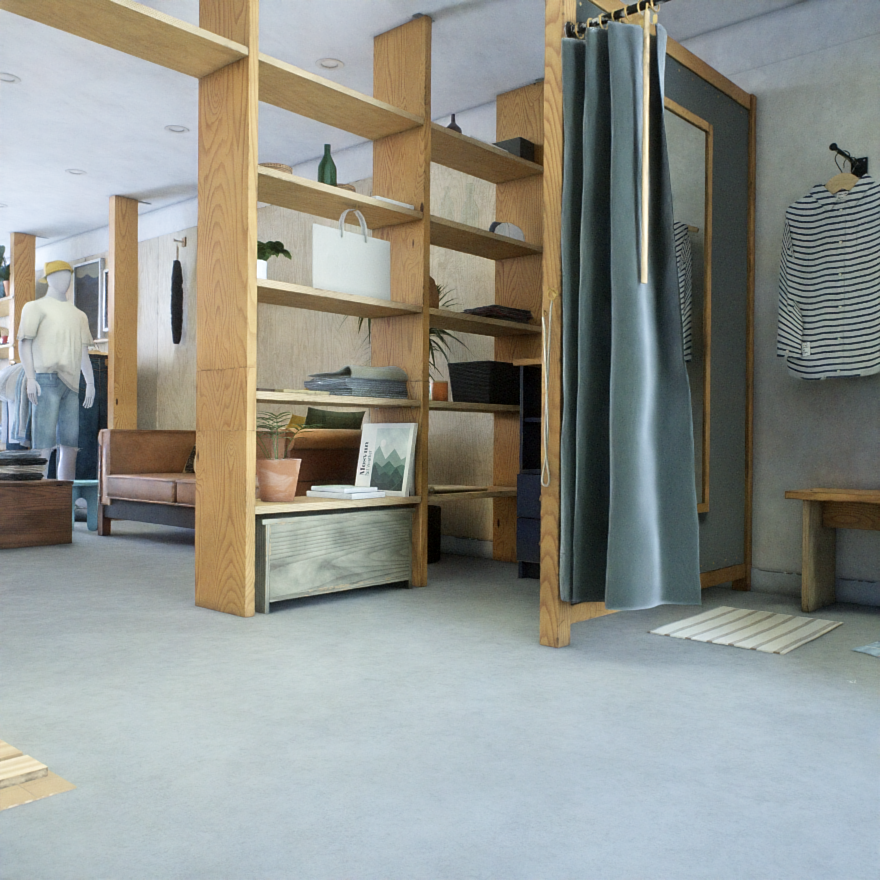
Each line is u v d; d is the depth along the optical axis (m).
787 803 1.541
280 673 2.364
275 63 3.167
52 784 1.588
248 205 3.082
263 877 1.267
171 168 5.920
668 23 3.807
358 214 3.570
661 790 1.594
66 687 2.216
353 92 3.448
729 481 3.604
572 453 2.591
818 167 3.565
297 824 1.441
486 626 2.980
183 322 6.720
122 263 6.618
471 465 4.791
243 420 3.098
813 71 3.579
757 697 2.179
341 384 3.488
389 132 3.846
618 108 2.464
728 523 3.601
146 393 7.084
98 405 6.925
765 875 1.285
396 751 1.782
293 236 5.826
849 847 1.376
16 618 3.048
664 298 2.545
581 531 2.555
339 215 3.706
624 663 2.501
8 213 7.155
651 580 2.472
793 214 3.423
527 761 1.732
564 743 1.837
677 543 2.516
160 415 6.941
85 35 2.939
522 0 3.618
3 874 1.269
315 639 2.767
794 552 3.627
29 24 3.865
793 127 3.633
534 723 1.965
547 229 2.700
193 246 6.630
